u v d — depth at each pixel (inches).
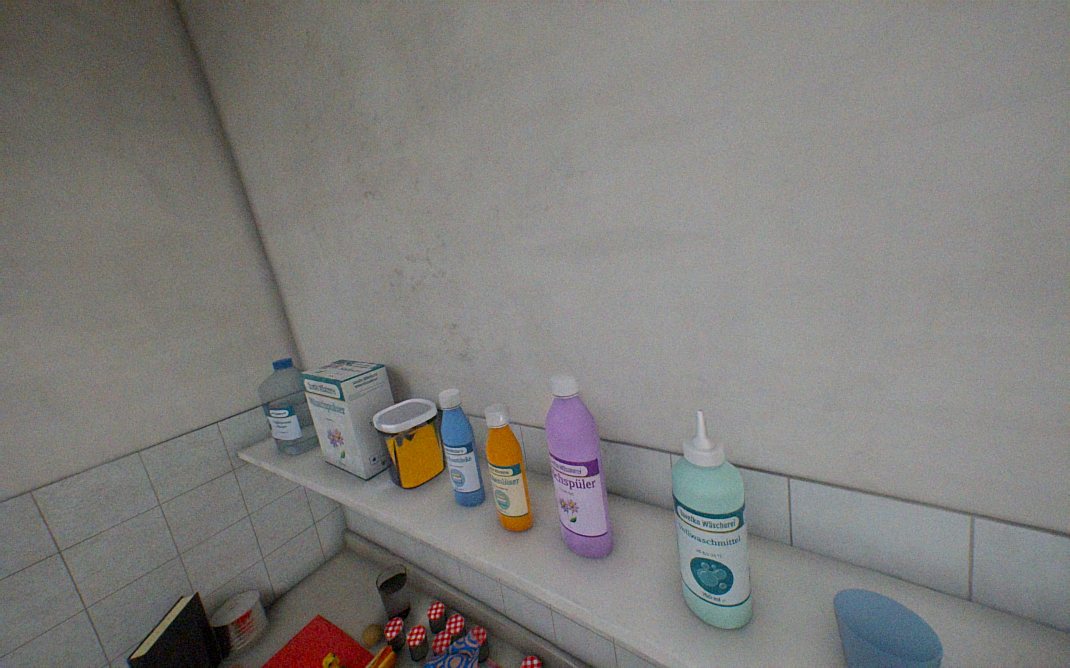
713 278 20.59
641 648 18.30
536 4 22.08
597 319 25.08
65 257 36.68
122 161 39.38
